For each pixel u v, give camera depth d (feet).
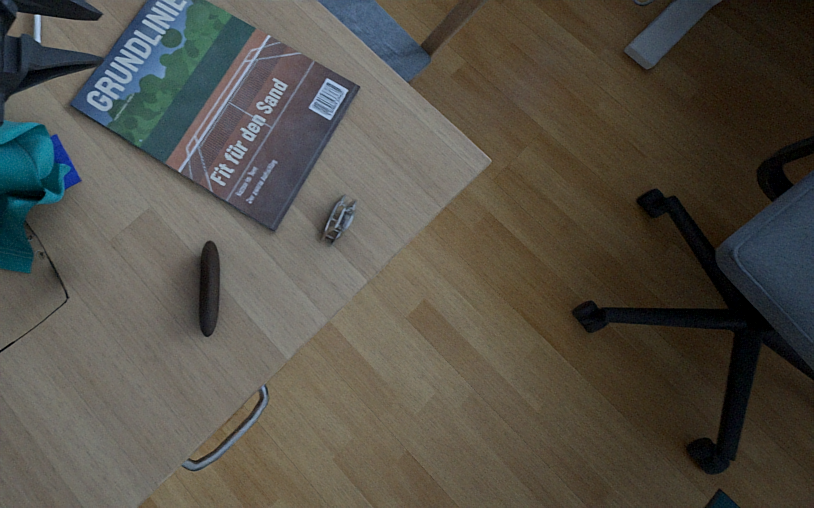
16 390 2.276
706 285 4.827
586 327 4.639
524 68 5.421
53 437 2.226
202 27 2.739
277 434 4.486
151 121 2.597
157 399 2.267
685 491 4.371
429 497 4.358
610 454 4.446
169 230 2.466
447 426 4.504
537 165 5.138
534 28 5.547
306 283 2.401
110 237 2.457
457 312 4.761
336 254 2.436
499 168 5.129
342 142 2.585
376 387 4.588
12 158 2.395
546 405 4.550
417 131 2.601
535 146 5.191
